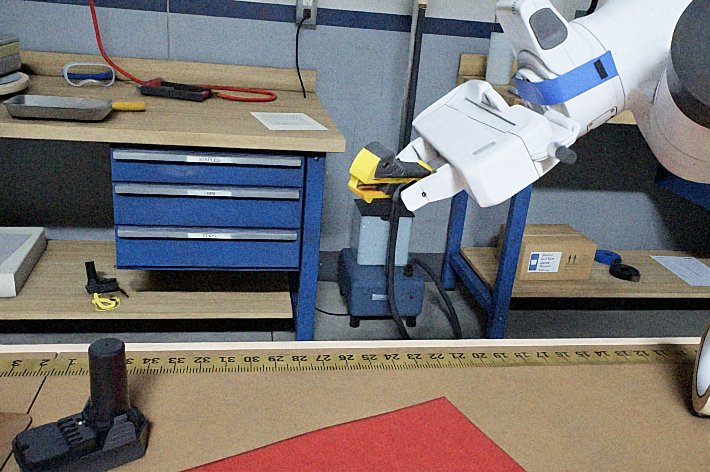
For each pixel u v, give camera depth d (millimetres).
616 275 2481
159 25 2212
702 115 415
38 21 2146
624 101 506
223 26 2247
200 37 2248
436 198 500
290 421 572
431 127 569
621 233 2842
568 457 559
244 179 1665
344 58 2357
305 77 2332
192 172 1636
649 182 2767
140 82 2132
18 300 1914
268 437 549
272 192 1667
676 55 409
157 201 1649
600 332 2469
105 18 2176
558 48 485
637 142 2685
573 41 484
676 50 409
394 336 2302
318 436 554
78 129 1526
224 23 2244
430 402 615
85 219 2424
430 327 2388
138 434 504
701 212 2870
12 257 2007
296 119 1838
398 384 641
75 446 473
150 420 557
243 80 2300
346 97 2412
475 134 496
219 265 1744
